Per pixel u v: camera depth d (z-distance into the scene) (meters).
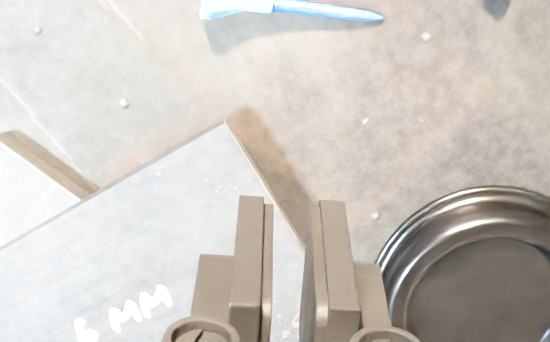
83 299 0.421
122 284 0.417
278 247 0.407
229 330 0.131
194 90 0.389
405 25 0.375
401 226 0.416
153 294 0.419
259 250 0.148
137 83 0.388
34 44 0.380
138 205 0.397
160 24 0.376
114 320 0.425
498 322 0.430
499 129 0.396
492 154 0.402
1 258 0.411
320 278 0.143
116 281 0.416
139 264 0.411
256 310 0.134
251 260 0.145
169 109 0.394
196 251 0.408
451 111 0.393
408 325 0.425
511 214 0.398
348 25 0.375
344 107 0.392
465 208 0.405
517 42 0.378
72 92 0.390
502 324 0.430
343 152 0.402
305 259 0.170
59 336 0.431
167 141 0.401
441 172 0.406
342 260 0.147
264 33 0.377
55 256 0.410
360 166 0.405
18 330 0.430
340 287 0.139
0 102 0.393
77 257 0.410
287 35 0.378
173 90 0.389
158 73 0.386
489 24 0.374
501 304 0.425
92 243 0.407
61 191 0.401
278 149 0.402
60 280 0.416
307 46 0.380
